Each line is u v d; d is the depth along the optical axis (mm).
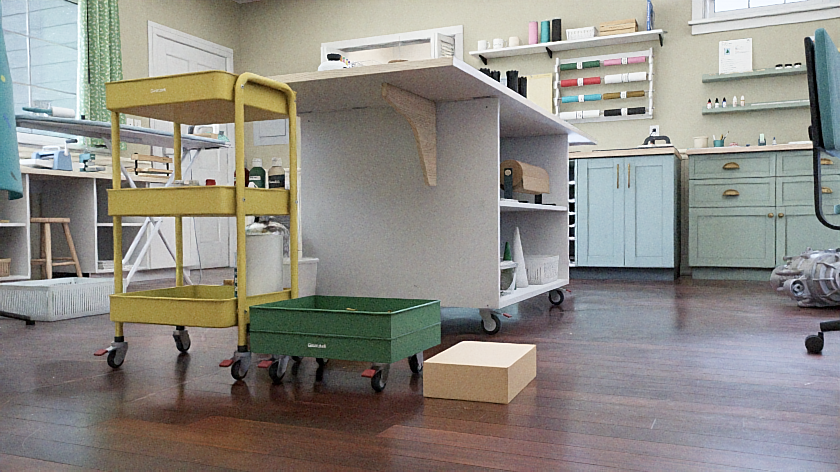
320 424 1420
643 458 1204
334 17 6640
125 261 3650
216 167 6773
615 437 1322
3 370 2000
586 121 5701
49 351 2296
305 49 6778
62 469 1177
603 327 2713
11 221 4449
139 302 1917
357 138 2693
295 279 2057
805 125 5089
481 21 6054
